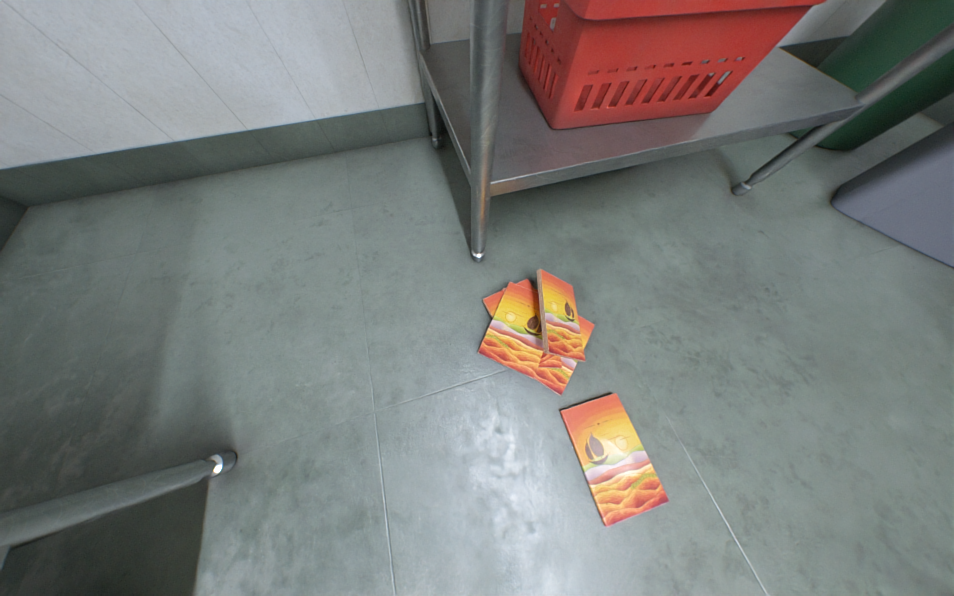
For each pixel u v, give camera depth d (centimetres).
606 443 41.3
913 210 57.3
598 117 40.5
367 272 56.5
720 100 41.8
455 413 44.2
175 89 52.5
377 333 50.4
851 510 38.8
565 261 58.3
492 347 45.4
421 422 43.5
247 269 56.6
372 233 61.4
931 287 56.2
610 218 64.2
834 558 36.3
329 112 64.5
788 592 34.8
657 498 38.2
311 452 41.4
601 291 55.0
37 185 60.5
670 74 36.0
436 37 57.2
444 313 52.4
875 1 80.8
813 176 71.8
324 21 49.9
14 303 52.5
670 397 45.6
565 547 36.6
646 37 31.1
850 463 41.4
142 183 66.8
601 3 26.7
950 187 52.2
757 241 61.4
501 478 40.1
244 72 53.2
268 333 50.2
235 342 49.3
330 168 71.4
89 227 61.4
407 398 45.1
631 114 41.1
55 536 36.6
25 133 52.0
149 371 46.8
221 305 52.7
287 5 46.8
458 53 52.7
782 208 66.3
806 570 35.7
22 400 44.4
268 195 66.6
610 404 43.9
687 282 56.2
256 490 39.1
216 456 38.6
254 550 36.1
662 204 66.5
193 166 66.7
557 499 39.0
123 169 62.7
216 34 47.4
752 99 46.1
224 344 49.1
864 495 39.6
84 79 47.7
